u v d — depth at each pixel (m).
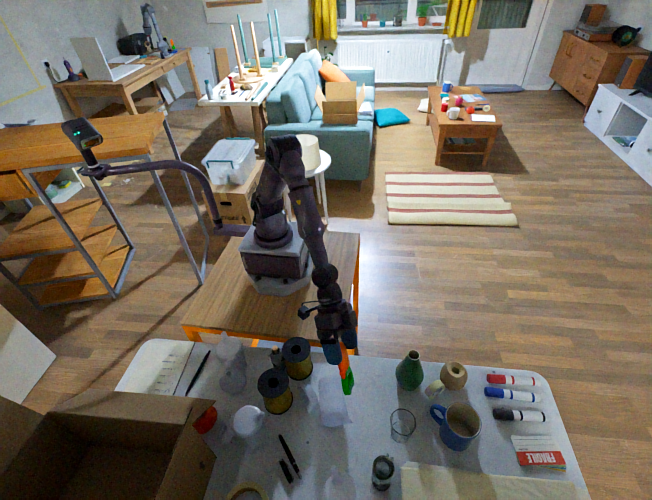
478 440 0.842
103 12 3.986
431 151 3.600
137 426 0.741
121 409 0.765
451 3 4.307
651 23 3.495
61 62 3.492
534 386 0.936
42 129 1.873
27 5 3.130
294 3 4.578
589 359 1.774
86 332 2.043
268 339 1.092
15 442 0.690
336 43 4.833
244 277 1.258
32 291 2.318
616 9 4.027
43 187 1.738
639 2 3.671
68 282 2.275
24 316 2.157
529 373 0.965
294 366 0.932
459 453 0.823
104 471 0.824
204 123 4.469
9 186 1.640
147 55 4.204
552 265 2.287
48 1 3.324
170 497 0.637
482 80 5.118
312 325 1.085
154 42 4.911
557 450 0.811
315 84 3.460
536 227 2.591
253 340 1.793
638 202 2.775
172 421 0.721
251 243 1.129
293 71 3.294
